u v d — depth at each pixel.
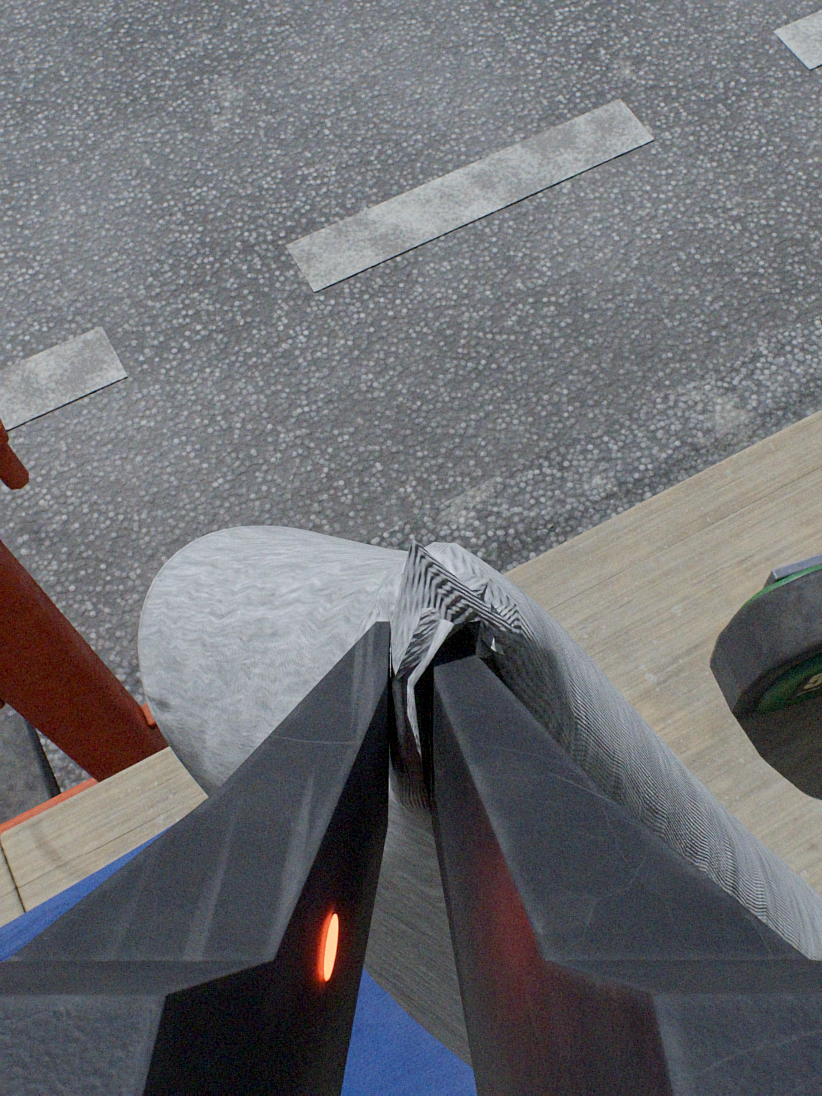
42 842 0.481
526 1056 0.079
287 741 0.098
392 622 0.120
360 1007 0.445
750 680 0.458
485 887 0.090
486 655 0.119
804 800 0.475
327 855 0.086
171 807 0.485
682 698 0.497
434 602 0.113
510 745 0.097
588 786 0.091
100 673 0.925
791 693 0.462
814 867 0.462
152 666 0.221
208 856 0.081
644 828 0.085
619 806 0.088
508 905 0.081
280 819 0.086
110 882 0.078
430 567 0.112
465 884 0.100
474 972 0.098
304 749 0.096
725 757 0.484
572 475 1.559
